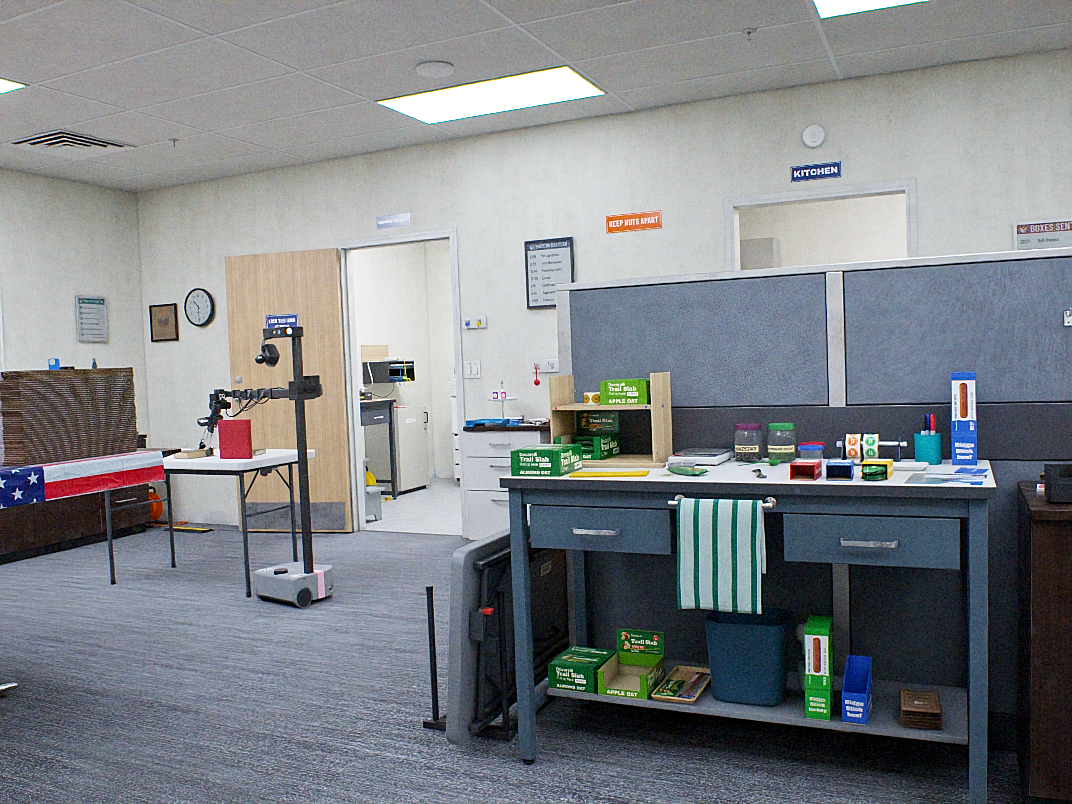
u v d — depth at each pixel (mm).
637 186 5558
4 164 6148
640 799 2427
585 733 2879
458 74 4711
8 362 6287
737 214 5410
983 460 2556
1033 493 2316
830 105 5057
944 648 2652
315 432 6547
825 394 2755
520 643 2648
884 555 2220
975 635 2133
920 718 2344
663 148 5475
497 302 6006
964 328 2580
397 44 4225
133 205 7295
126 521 6691
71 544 6314
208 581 5180
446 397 9497
